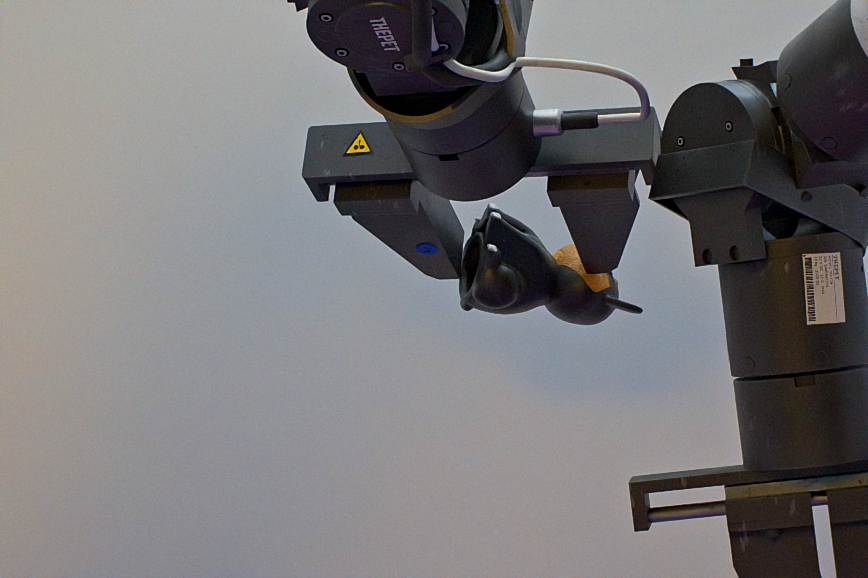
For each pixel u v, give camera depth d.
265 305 1.075
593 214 0.906
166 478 1.056
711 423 1.075
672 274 1.089
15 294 1.069
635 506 0.862
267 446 1.062
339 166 0.899
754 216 0.832
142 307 1.071
